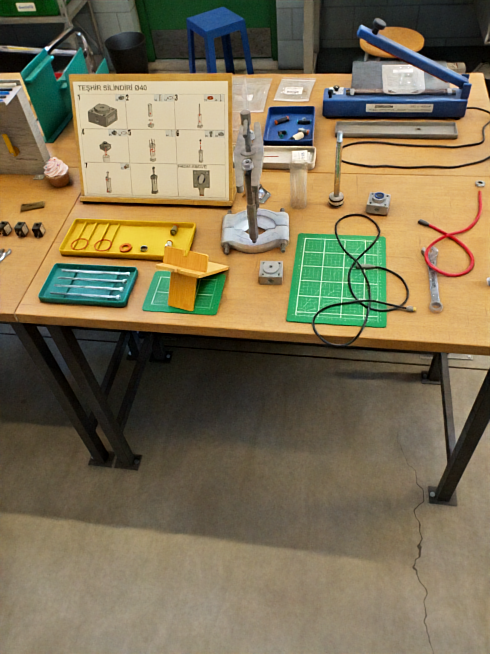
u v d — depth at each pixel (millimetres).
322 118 1784
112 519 1888
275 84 1955
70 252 1433
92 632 1666
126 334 2161
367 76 1789
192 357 2312
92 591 1742
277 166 1612
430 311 1228
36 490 1979
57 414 2181
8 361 2376
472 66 3373
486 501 1827
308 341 1235
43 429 2142
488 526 1775
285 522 1835
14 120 1566
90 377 1610
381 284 1288
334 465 1951
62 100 1875
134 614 1689
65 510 1922
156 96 1451
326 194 1527
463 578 1682
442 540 1758
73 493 1961
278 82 1963
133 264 1405
